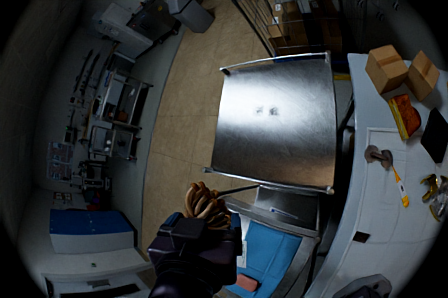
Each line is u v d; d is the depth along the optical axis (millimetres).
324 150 397
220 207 244
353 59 363
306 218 842
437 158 118
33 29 560
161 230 161
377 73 266
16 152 1041
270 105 526
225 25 2079
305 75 466
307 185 406
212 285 102
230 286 442
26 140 1574
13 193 745
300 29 869
